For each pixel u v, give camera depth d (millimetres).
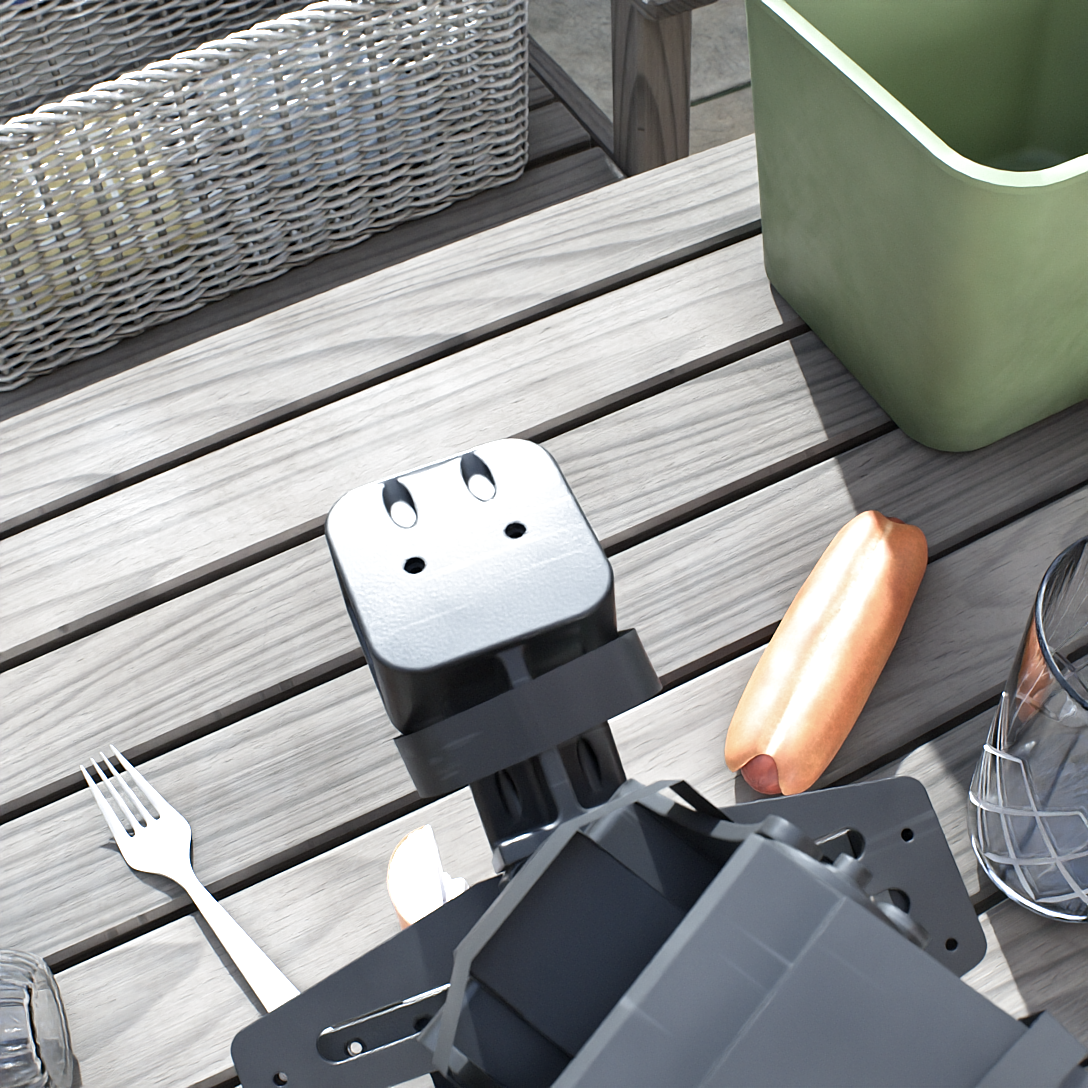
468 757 284
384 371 809
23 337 1183
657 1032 193
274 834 647
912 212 652
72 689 694
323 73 1145
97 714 685
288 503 754
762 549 727
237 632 710
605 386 791
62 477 771
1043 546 719
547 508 303
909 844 320
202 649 705
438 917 308
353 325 827
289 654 701
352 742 672
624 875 246
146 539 745
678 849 256
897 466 754
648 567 723
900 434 766
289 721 680
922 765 653
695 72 2147
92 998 602
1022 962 597
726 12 2236
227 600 721
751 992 194
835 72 643
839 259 737
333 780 661
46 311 1239
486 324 823
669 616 706
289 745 672
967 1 789
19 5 1331
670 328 815
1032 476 747
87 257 1158
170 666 700
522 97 1280
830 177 706
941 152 603
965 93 834
